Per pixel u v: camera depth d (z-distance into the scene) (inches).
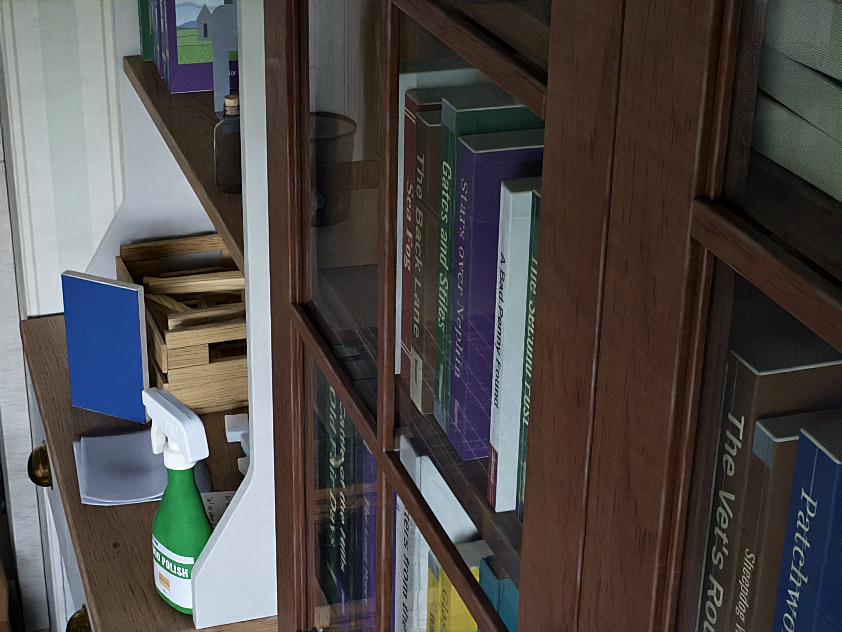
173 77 77.97
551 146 24.42
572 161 23.72
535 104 24.77
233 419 77.93
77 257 89.61
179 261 90.10
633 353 22.49
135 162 86.83
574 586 25.70
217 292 85.78
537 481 26.73
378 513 36.77
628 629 23.83
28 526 102.39
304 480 45.29
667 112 20.61
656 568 22.67
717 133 19.75
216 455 75.99
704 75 19.58
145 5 82.18
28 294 89.57
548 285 25.22
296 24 39.62
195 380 78.77
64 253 89.26
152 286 84.96
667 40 20.37
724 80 19.45
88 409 79.77
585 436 24.52
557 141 24.17
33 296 89.72
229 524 61.90
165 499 63.19
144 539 69.30
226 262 89.32
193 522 62.91
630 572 23.51
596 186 23.01
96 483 72.63
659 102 20.79
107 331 77.22
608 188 22.70
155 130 86.45
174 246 87.79
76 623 70.82
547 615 27.04
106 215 89.14
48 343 86.55
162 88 79.06
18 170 86.44
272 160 42.92
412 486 34.41
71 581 78.58
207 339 78.07
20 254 89.40
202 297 86.07
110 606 64.79
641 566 23.11
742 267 19.19
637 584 23.32
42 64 84.48
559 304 24.88
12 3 82.67
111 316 76.74
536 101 24.72
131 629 63.41
